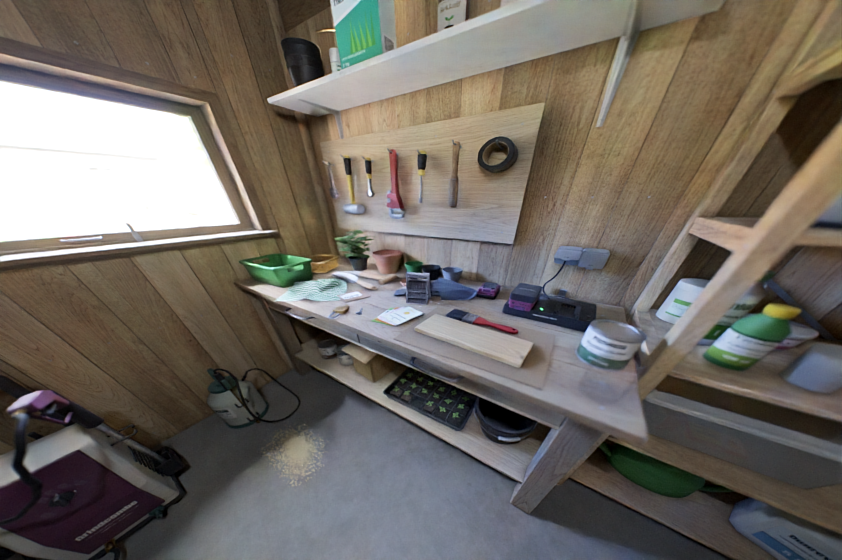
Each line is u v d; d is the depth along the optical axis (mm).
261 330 1313
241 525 827
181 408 1124
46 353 765
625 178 673
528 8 471
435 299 910
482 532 807
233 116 937
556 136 704
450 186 882
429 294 886
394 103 896
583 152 691
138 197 3701
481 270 1068
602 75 599
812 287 597
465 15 640
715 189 568
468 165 845
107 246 802
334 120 1069
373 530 813
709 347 549
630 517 844
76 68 649
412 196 1026
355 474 977
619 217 723
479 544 780
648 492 826
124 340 897
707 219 546
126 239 864
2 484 583
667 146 603
